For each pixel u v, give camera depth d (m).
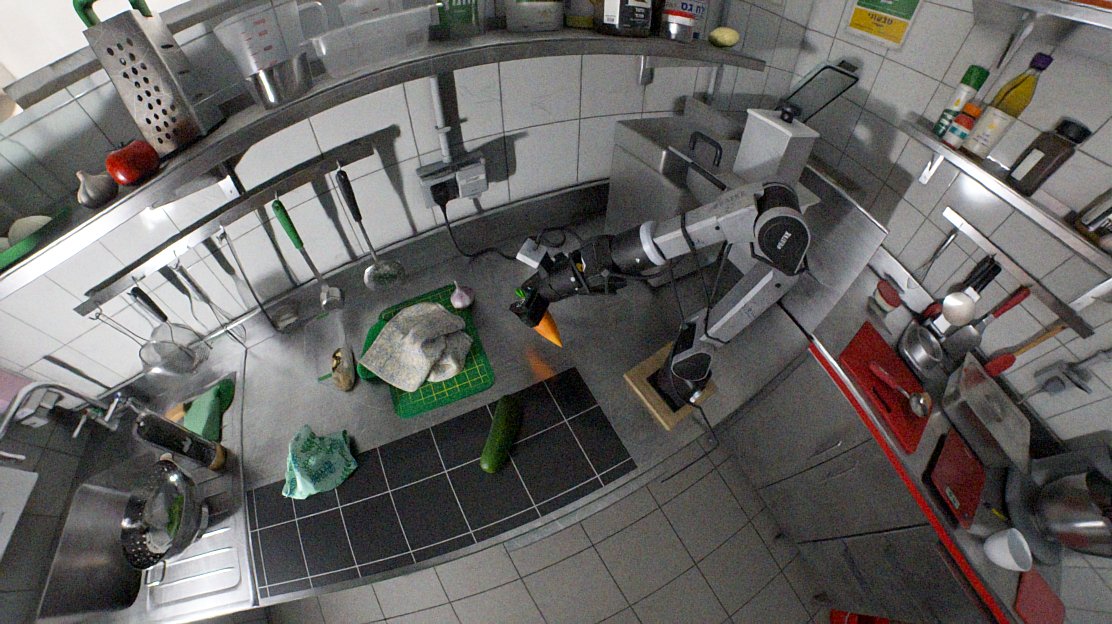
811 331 0.702
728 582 0.998
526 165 0.792
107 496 0.393
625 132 0.632
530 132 0.725
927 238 0.654
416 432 0.582
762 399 0.988
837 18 0.591
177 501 0.373
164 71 0.176
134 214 0.193
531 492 0.523
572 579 1.068
